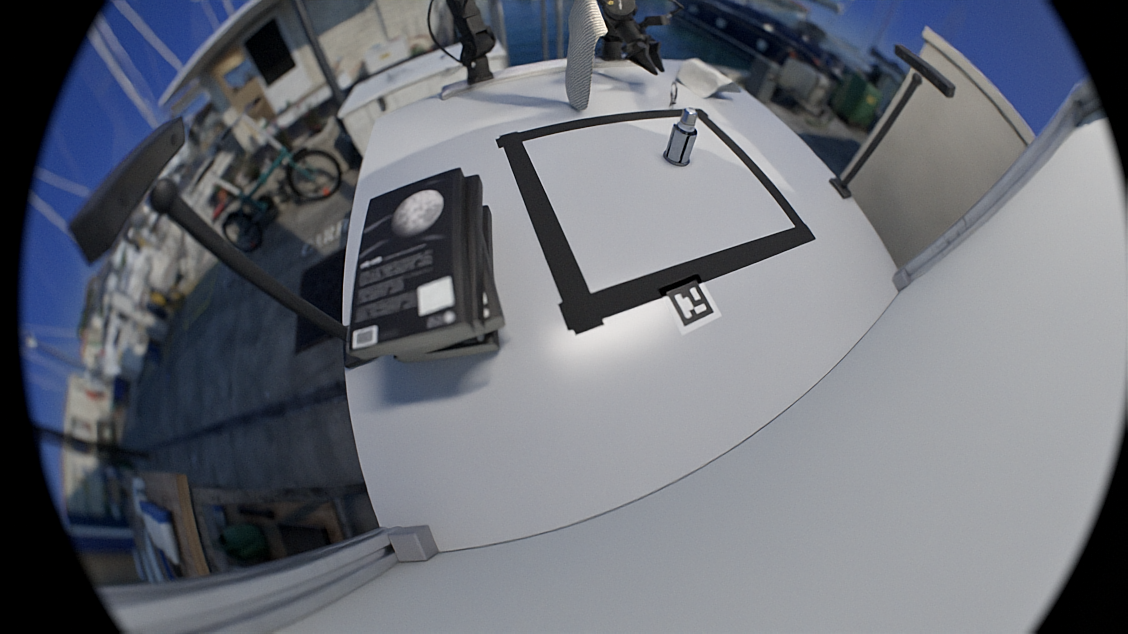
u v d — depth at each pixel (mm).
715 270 373
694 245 389
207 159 1608
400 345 227
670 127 513
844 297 362
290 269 1253
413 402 297
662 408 302
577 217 403
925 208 376
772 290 363
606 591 107
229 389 882
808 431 190
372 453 266
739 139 518
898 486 52
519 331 336
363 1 1585
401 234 262
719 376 315
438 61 1202
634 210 411
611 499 261
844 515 67
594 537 198
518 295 354
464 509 251
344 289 355
